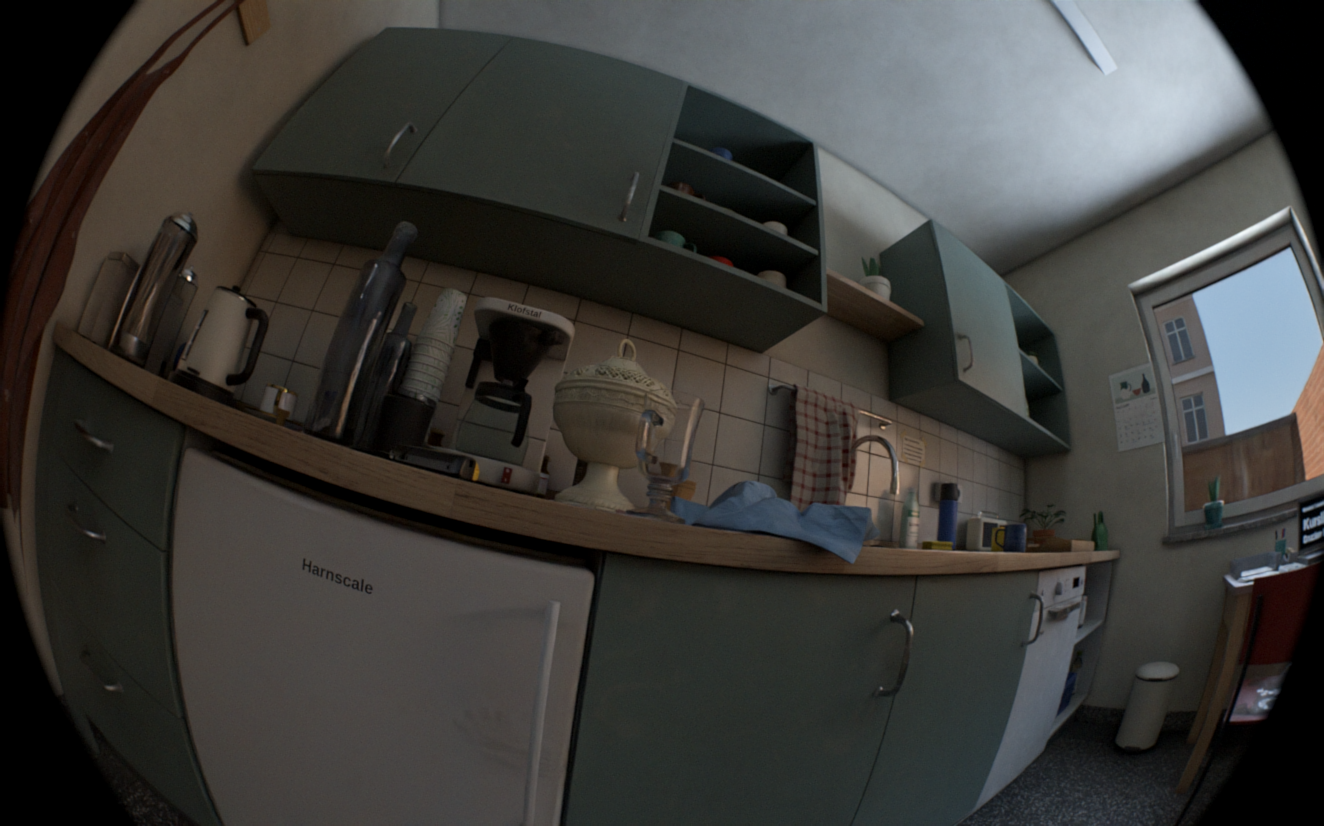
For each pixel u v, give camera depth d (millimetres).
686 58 1350
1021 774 712
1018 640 646
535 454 787
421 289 962
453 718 316
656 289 1017
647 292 1037
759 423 1216
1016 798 585
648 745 375
